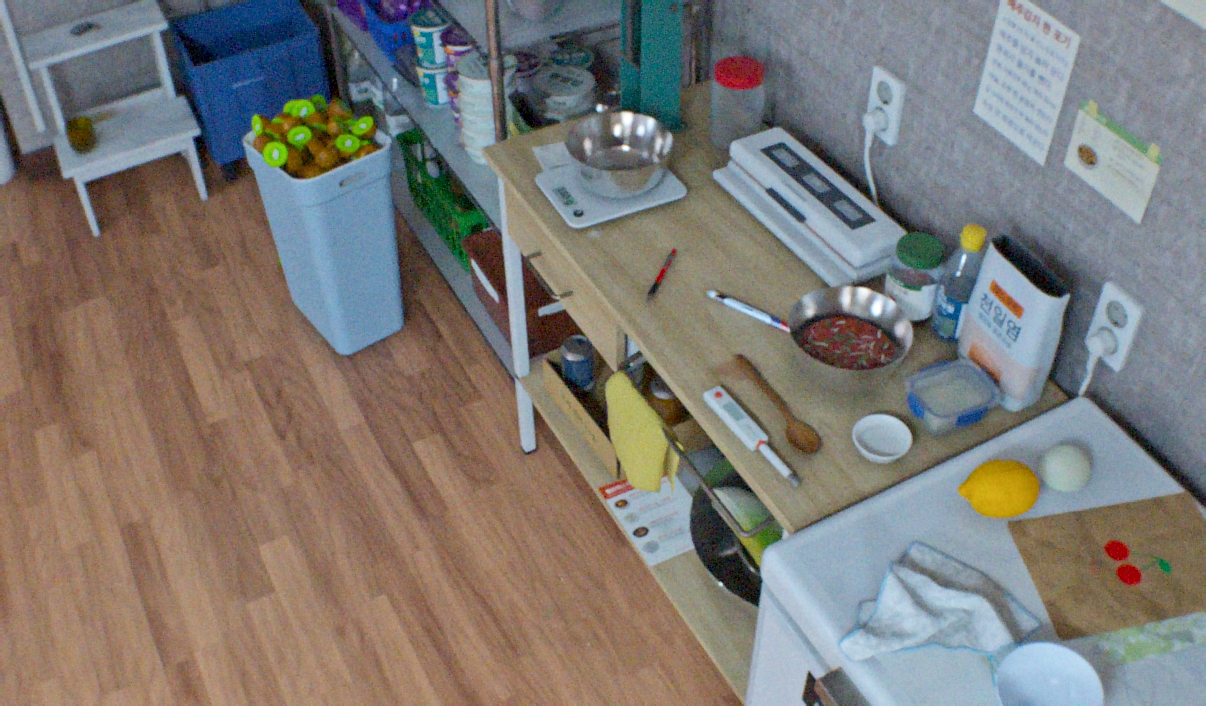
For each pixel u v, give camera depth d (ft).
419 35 8.606
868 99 6.430
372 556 8.273
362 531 8.426
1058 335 5.308
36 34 10.360
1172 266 4.889
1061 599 4.573
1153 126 4.709
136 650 7.683
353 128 8.795
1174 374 5.093
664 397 7.716
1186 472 5.220
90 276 10.417
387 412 9.241
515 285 7.803
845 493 5.271
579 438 7.978
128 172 11.561
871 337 5.784
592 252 6.435
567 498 8.653
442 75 8.845
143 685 7.496
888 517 4.879
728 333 5.992
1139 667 4.353
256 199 11.197
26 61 10.706
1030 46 5.177
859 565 4.710
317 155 8.401
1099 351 5.312
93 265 10.527
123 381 9.471
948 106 5.853
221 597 8.005
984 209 5.894
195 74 10.460
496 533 8.426
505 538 8.396
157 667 7.596
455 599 8.029
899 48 6.028
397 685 7.553
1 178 11.431
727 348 5.916
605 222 6.620
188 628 7.820
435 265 10.017
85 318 10.016
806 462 5.398
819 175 6.524
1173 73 4.510
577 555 8.296
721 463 7.277
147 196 11.264
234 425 9.135
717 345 5.931
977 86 5.605
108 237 10.816
